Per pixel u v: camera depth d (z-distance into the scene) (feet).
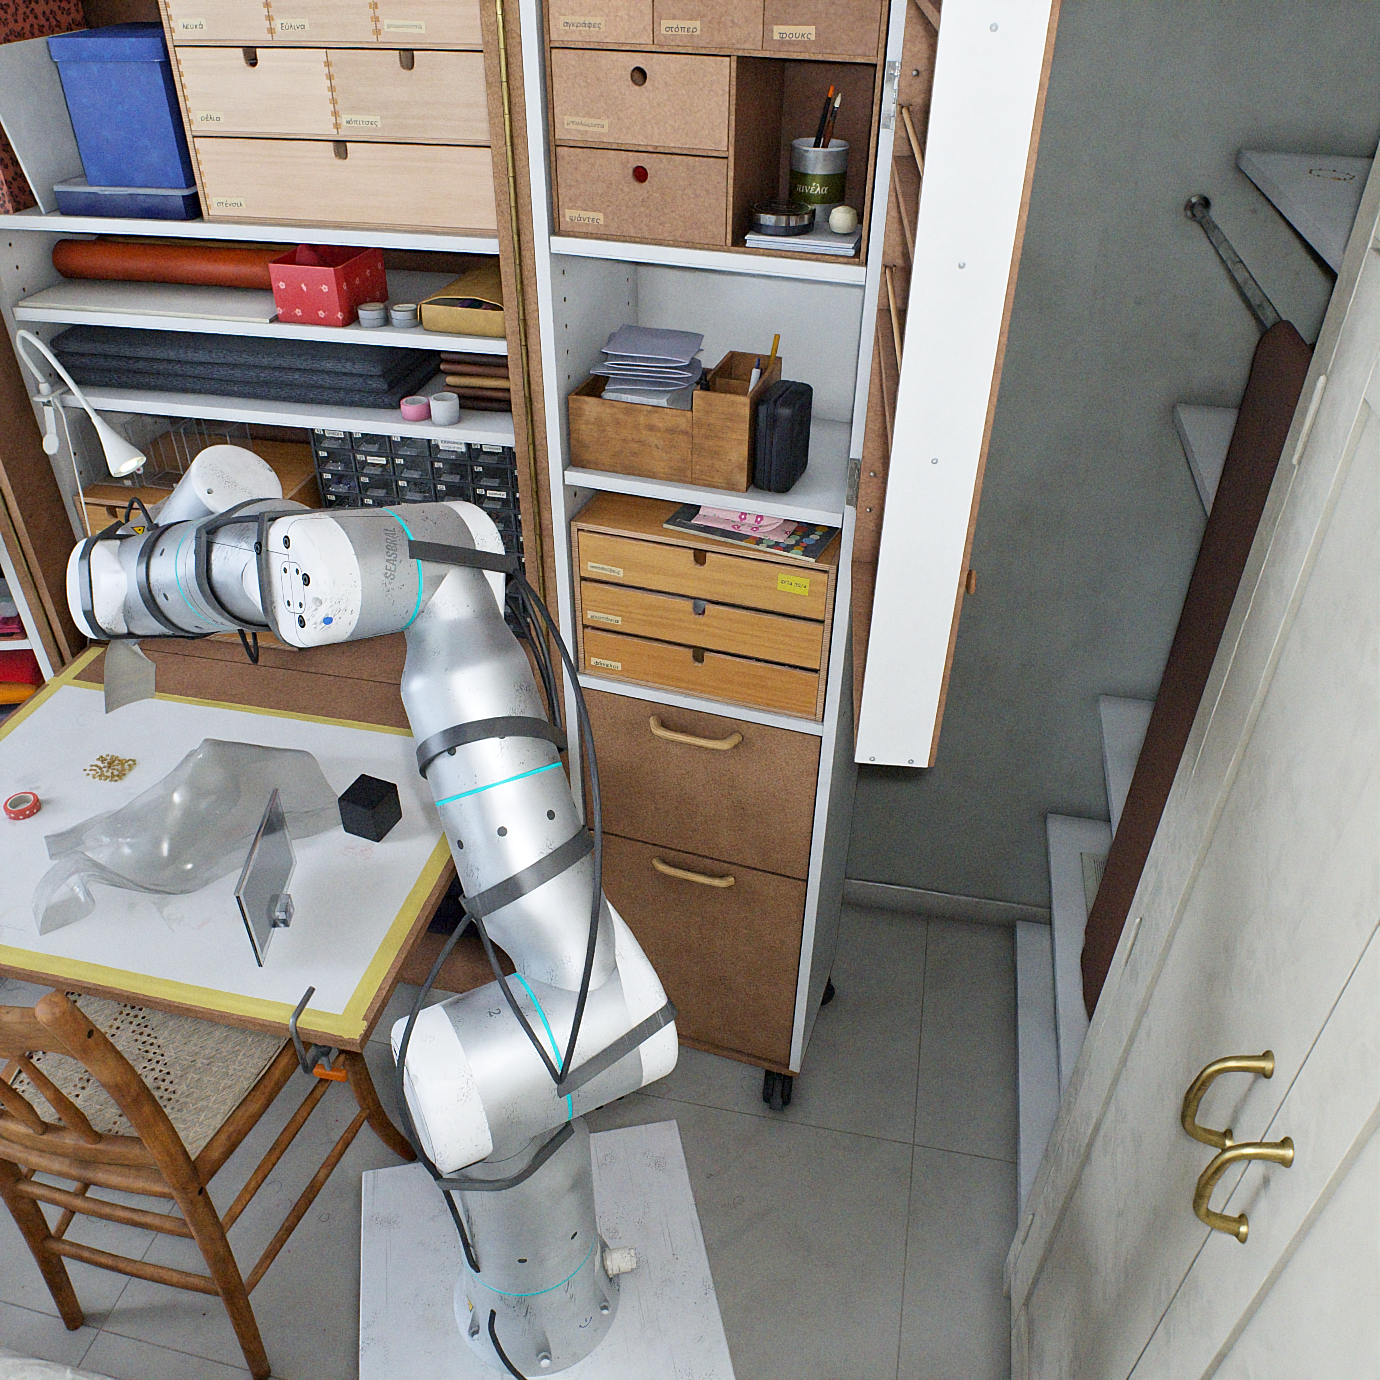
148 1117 4.207
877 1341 5.595
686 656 5.107
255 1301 5.712
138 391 5.448
